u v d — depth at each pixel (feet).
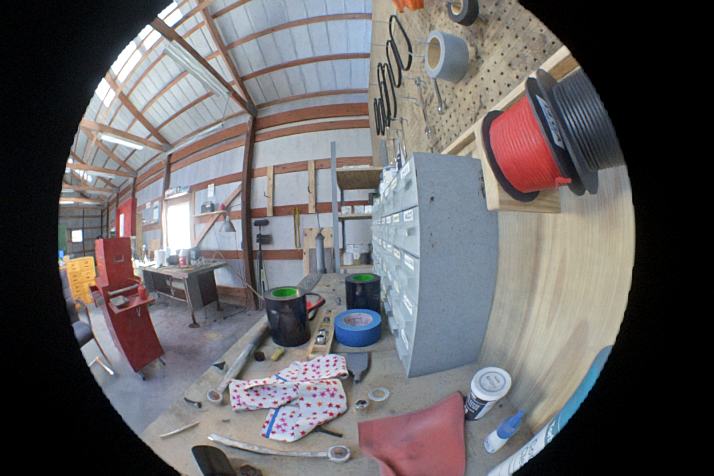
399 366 1.039
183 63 2.324
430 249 0.861
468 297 0.859
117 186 9.080
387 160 4.415
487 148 0.345
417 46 1.107
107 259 1.534
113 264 1.740
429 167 0.842
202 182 8.478
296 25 3.677
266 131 8.247
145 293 2.338
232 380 0.748
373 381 0.920
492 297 0.849
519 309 0.604
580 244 0.256
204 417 0.405
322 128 7.961
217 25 2.341
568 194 0.307
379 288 1.801
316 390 0.732
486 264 0.844
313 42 4.734
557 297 0.358
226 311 7.659
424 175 0.846
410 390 0.789
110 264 1.628
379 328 1.418
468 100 0.772
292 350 1.276
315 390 0.731
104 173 4.384
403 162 1.612
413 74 1.482
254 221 8.290
